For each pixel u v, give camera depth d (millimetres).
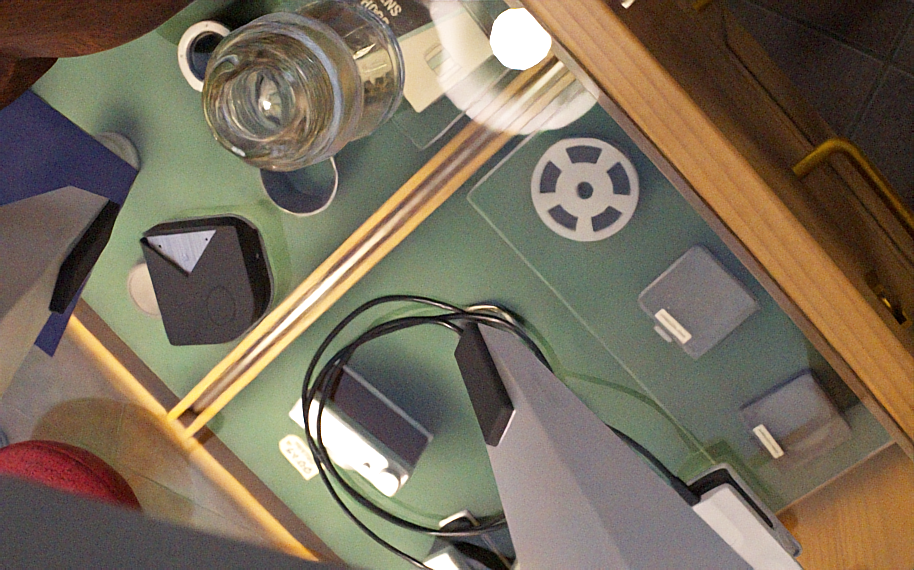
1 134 467
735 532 409
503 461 132
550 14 375
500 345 155
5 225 115
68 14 307
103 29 334
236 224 438
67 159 461
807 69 1204
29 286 100
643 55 371
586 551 101
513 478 127
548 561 109
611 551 96
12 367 105
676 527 107
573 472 112
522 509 120
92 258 133
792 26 1190
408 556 481
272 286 454
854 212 655
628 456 125
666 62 386
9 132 465
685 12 690
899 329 409
